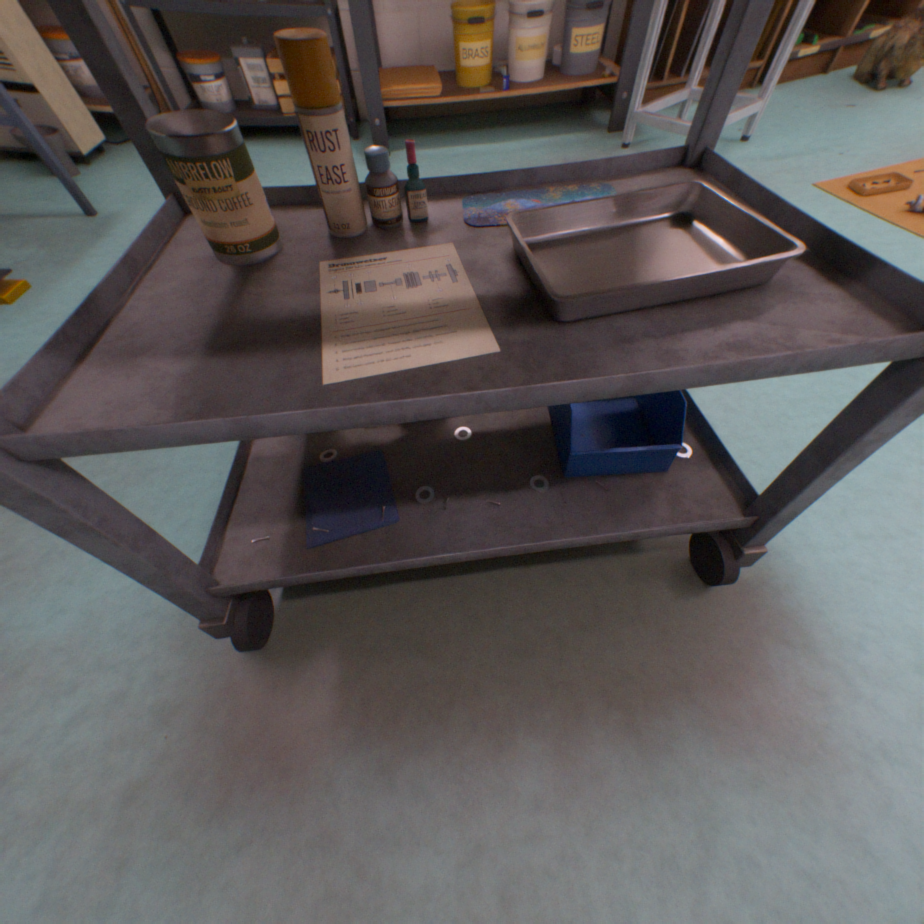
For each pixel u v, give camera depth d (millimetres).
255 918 569
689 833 597
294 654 750
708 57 2646
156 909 583
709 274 487
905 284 481
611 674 712
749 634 748
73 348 489
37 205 1943
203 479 1004
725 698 690
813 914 562
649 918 555
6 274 1481
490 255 623
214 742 679
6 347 1333
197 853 608
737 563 733
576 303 483
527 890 568
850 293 512
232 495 764
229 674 737
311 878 584
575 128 2518
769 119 2334
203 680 734
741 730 665
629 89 2311
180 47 2504
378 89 2176
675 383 424
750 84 2662
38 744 700
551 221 629
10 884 614
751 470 962
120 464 1042
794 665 719
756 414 1068
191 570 603
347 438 845
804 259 564
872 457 973
